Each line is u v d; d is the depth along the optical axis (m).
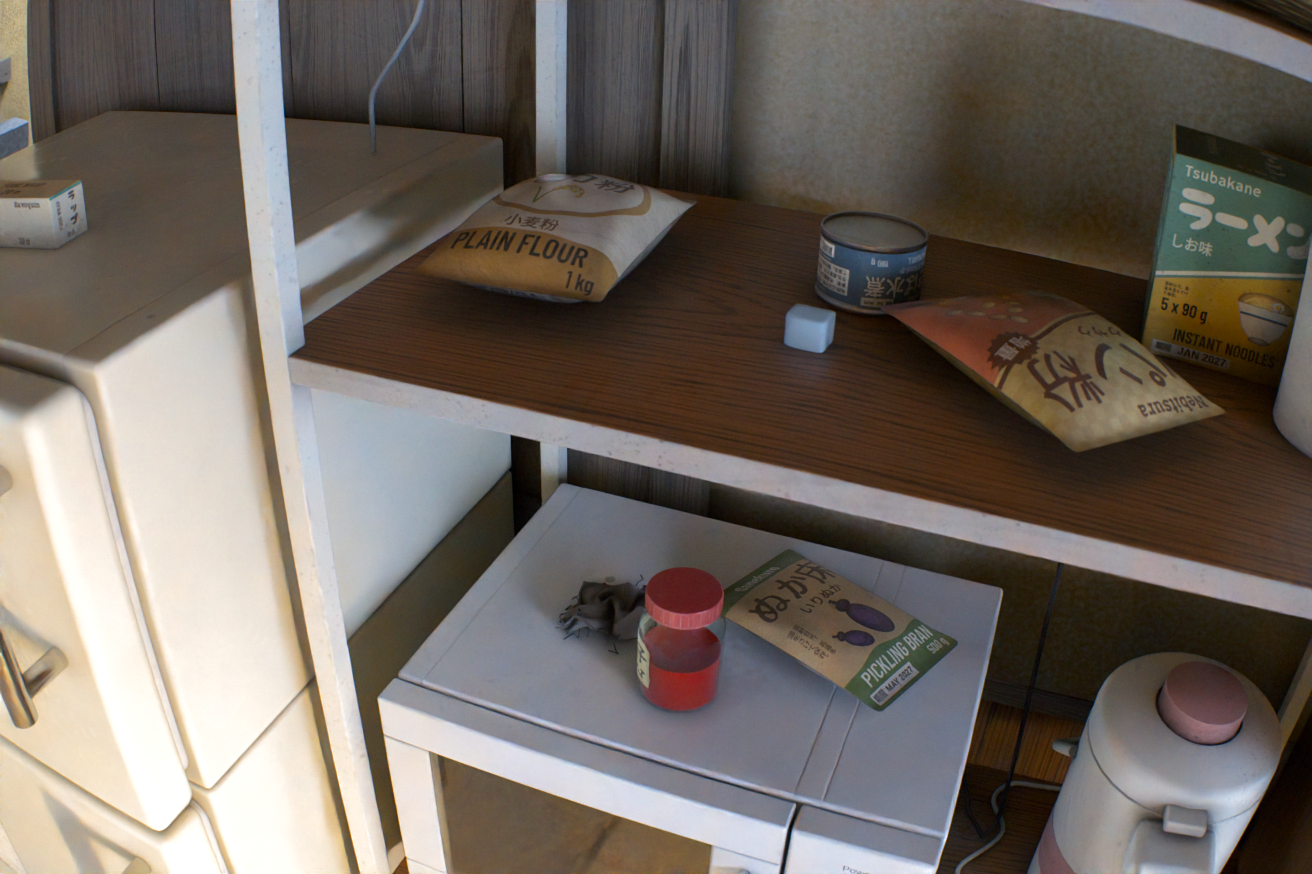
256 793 0.883
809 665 0.900
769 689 0.910
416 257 0.862
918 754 0.845
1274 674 1.062
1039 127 0.918
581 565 1.049
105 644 0.680
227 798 0.843
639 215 0.794
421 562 1.099
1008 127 0.930
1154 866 0.773
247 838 0.879
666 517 1.120
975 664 0.937
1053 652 1.162
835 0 0.935
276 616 0.871
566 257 0.732
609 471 1.233
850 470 0.608
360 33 1.090
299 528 0.783
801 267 0.862
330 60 1.118
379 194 0.903
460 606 0.991
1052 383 0.618
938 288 0.838
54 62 1.266
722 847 0.818
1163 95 0.858
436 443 1.070
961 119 0.944
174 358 0.698
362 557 0.982
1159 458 0.629
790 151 1.020
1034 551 0.574
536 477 1.276
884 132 0.977
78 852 0.874
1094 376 0.622
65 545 0.633
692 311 0.783
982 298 0.712
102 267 0.771
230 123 1.129
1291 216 0.659
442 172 0.970
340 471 0.921
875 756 0.844
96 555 0.660
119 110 1.262
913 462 0.617
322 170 0.965
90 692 0.698
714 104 0.983
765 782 0.821
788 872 0.805
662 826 0.831
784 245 0.903
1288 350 0.657
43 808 0.861
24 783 0.854
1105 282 0.872
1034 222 0.962
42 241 0.807
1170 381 0.634
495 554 1.251
